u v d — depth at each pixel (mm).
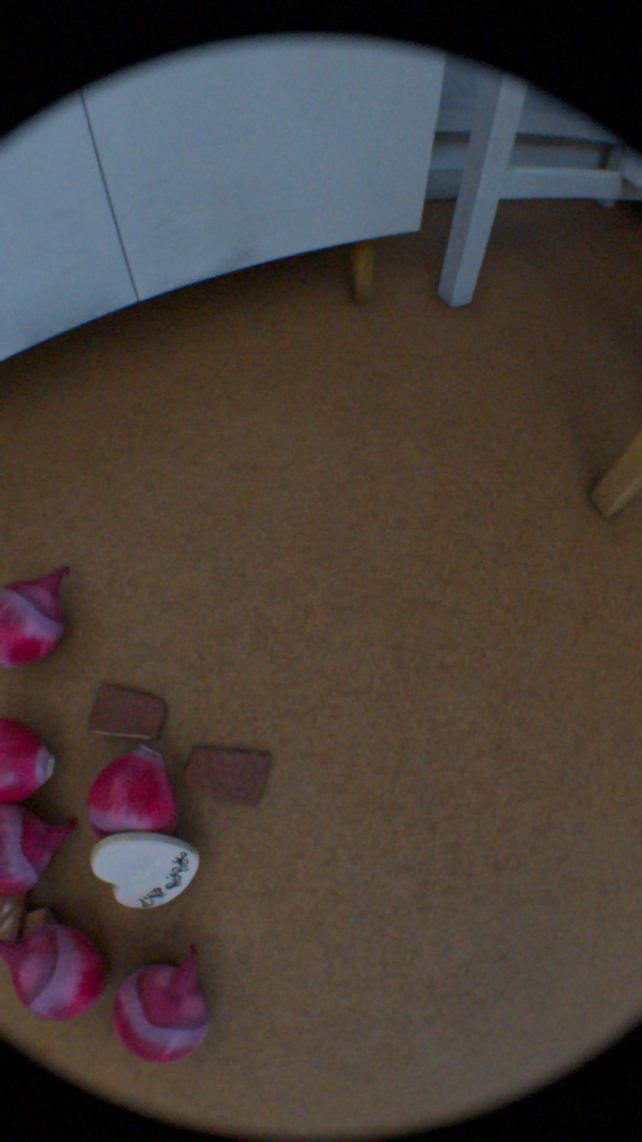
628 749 385
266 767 377
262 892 344
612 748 386
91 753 385
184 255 409
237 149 337
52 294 376
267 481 497
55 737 389
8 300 356
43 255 340
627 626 434
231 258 435
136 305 630
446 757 387
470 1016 299
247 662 420
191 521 477
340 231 457
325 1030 298
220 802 372
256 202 391
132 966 315
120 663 418
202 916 335
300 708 404
